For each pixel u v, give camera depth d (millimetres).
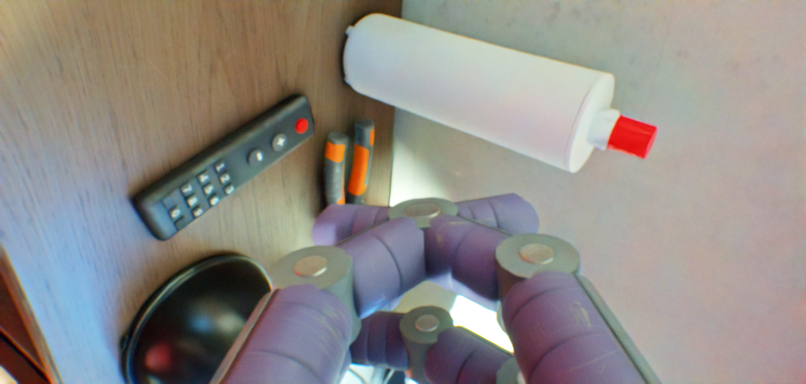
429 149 620
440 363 162
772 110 401
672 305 515
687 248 484
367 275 132
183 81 370
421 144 624
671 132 452
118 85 332
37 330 350
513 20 496
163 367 404
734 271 467
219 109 405
